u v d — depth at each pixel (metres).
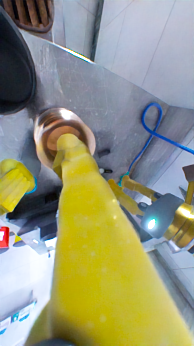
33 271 1.450
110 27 0.482
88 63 0.148
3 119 0.148
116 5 0.424
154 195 0.184
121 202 0.173
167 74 0.296
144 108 0.259
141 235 0.393
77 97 0.176
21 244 1.507
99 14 0.545
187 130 0.265
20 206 0.281
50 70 0.135
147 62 0.345
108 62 0.539
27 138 0.184
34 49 0.114
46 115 0.130
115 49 0.476
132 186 0.225
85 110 0.198
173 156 0.319
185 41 0.241
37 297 1.241
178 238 0.112
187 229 0.105
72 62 0.139
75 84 0.160
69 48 0.629
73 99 0.175
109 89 0.189
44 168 0.248
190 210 0.113
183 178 0.299
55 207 0.298
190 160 0.277
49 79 0.141
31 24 0.397
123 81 0.190
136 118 0.271
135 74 0.399
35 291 1.282
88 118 0.213
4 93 0.125
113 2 0.436
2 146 0.172
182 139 0.283
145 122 0.298
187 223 0.107
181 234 0.109
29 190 0.084
